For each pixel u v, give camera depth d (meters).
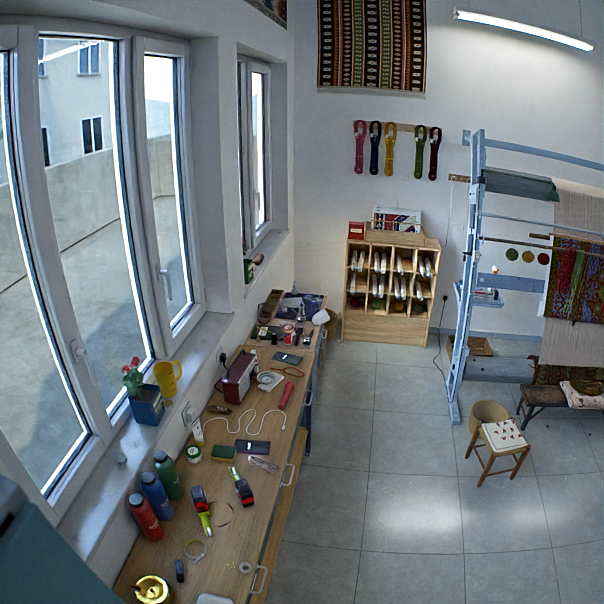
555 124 2.712
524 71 2.564
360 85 2.934
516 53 2.504
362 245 3.605
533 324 3.639
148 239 1.461
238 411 1.815
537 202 3.083
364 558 1.862
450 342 3.505
